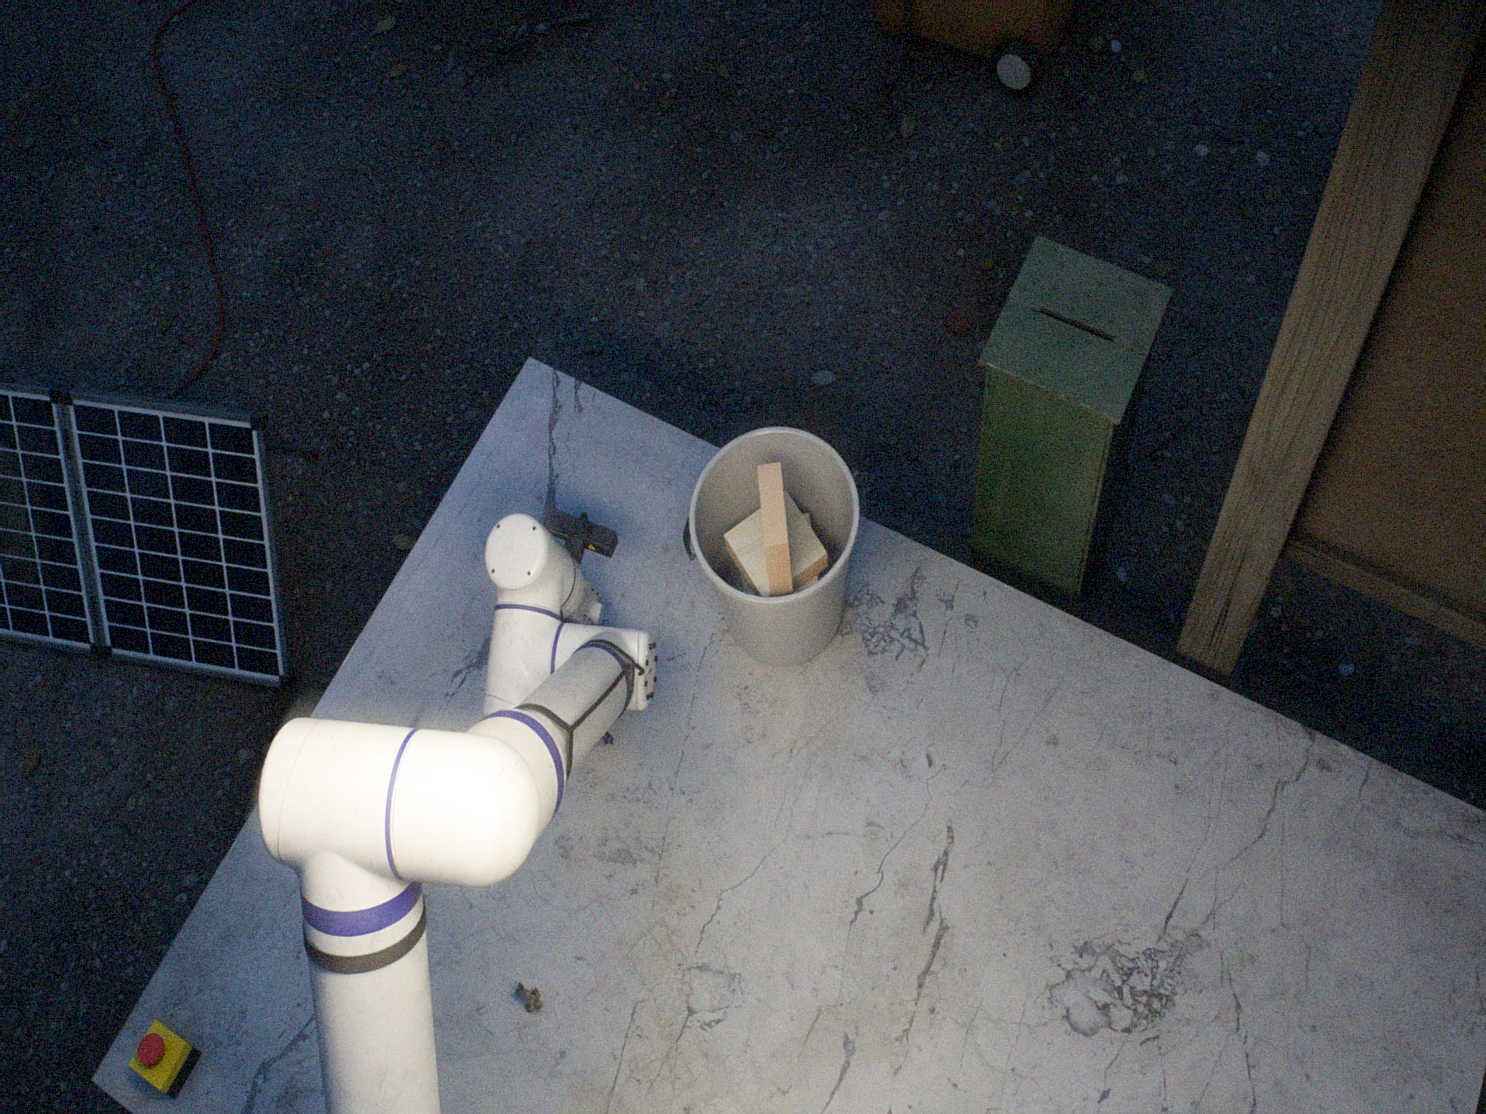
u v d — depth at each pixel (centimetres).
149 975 299.9
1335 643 306.1
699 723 225.2
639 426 253.1
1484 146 144.0
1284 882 204.2
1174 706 218.2
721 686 227.8
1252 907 203.1
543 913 213.6
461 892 216.5
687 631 233.0
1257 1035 195.0
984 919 206.3
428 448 355.8
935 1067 197.6
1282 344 173.3
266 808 139.0
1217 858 206.8
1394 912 200.6
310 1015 210.3
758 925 209.3
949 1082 196.5
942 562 233.9
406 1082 150.7
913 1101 195.8
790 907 210.0
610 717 178.7
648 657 195.7
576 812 220.5
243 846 223.8
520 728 147.7
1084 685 221.3
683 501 244.8
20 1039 296.4
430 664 235.3
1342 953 198.8
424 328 373.5
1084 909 205.4
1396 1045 192.4
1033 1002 200.2
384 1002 146.1
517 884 216.2
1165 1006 198.1
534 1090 201.9
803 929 208.3
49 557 328.1
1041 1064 196.3
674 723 225.7
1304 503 197.4
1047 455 223.4
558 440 253.5
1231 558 208.6
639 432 252.5
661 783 221.2
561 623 198.5
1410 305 163.5
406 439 357.5
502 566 195.2
